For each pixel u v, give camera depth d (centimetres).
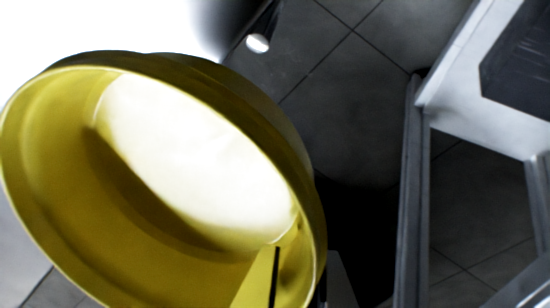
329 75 135.2
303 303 21.9
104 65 18.4
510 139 119.2
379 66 130.7
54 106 23.0
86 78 22.2
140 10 28.1
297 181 19.2
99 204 27.8
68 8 28.9
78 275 26.8
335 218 170.5
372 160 151.3
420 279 89.4
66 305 244.7
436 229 165.1
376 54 128.7
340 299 21.4
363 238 166.3
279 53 133.7
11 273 49.5
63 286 233.4
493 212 155.8
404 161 111.0
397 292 89.7
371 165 152.7
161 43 29.2
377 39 126.0
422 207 100.1
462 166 146.6
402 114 138.9
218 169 25.0
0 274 50.0
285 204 24.9
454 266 175.0
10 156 23.6
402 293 87.4
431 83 114.9
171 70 18.7
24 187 24.9
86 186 27.3
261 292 21.5
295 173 19.3
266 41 51.6
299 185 19.2
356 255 161.0
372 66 131.1
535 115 102.0
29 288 50.8
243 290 21.5
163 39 29.0
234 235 27.2
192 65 20.6
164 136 25.0
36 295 243.8
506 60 96.1
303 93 140.4
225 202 26.1
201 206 26.8
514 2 98.9
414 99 120.5
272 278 22.5
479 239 164.4
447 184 152.0
